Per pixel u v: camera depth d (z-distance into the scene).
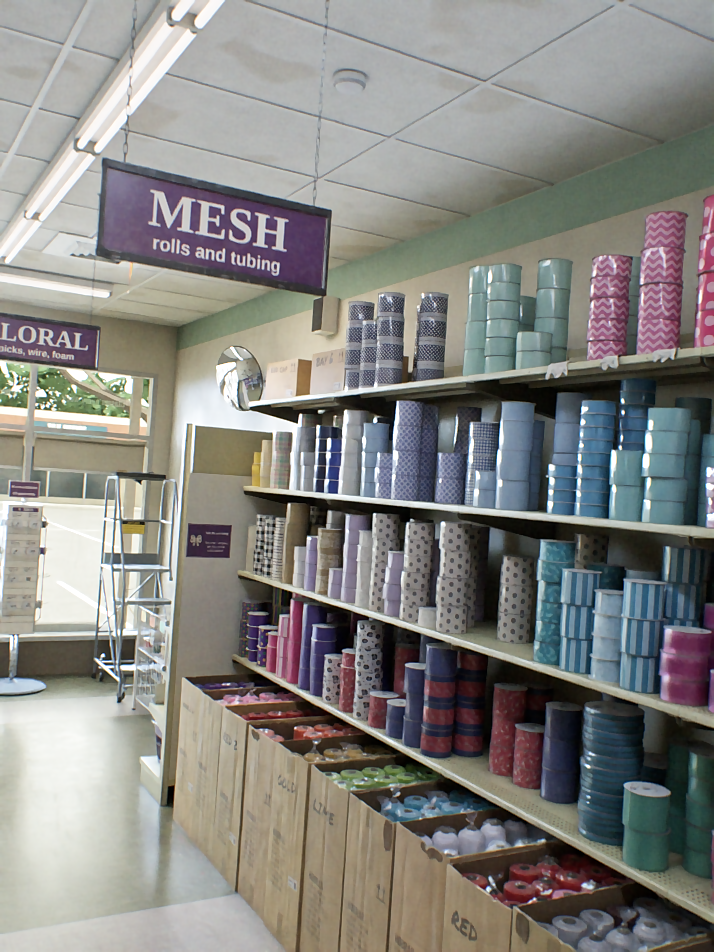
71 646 8.115
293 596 4.889
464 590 3.448
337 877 3.292
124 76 3.002
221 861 4.244
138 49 2.802
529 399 3.498
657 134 3.326
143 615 6.958
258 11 2.641
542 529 3.545
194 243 2.158
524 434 3.168
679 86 2.933
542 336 3.106
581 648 2.816
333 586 4.241
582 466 2.842
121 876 4.157
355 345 4.211
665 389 3.136
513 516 3.080
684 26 2.564
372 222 4.683
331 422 5.325
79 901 3.892
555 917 2.475
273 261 2.257
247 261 2.224
